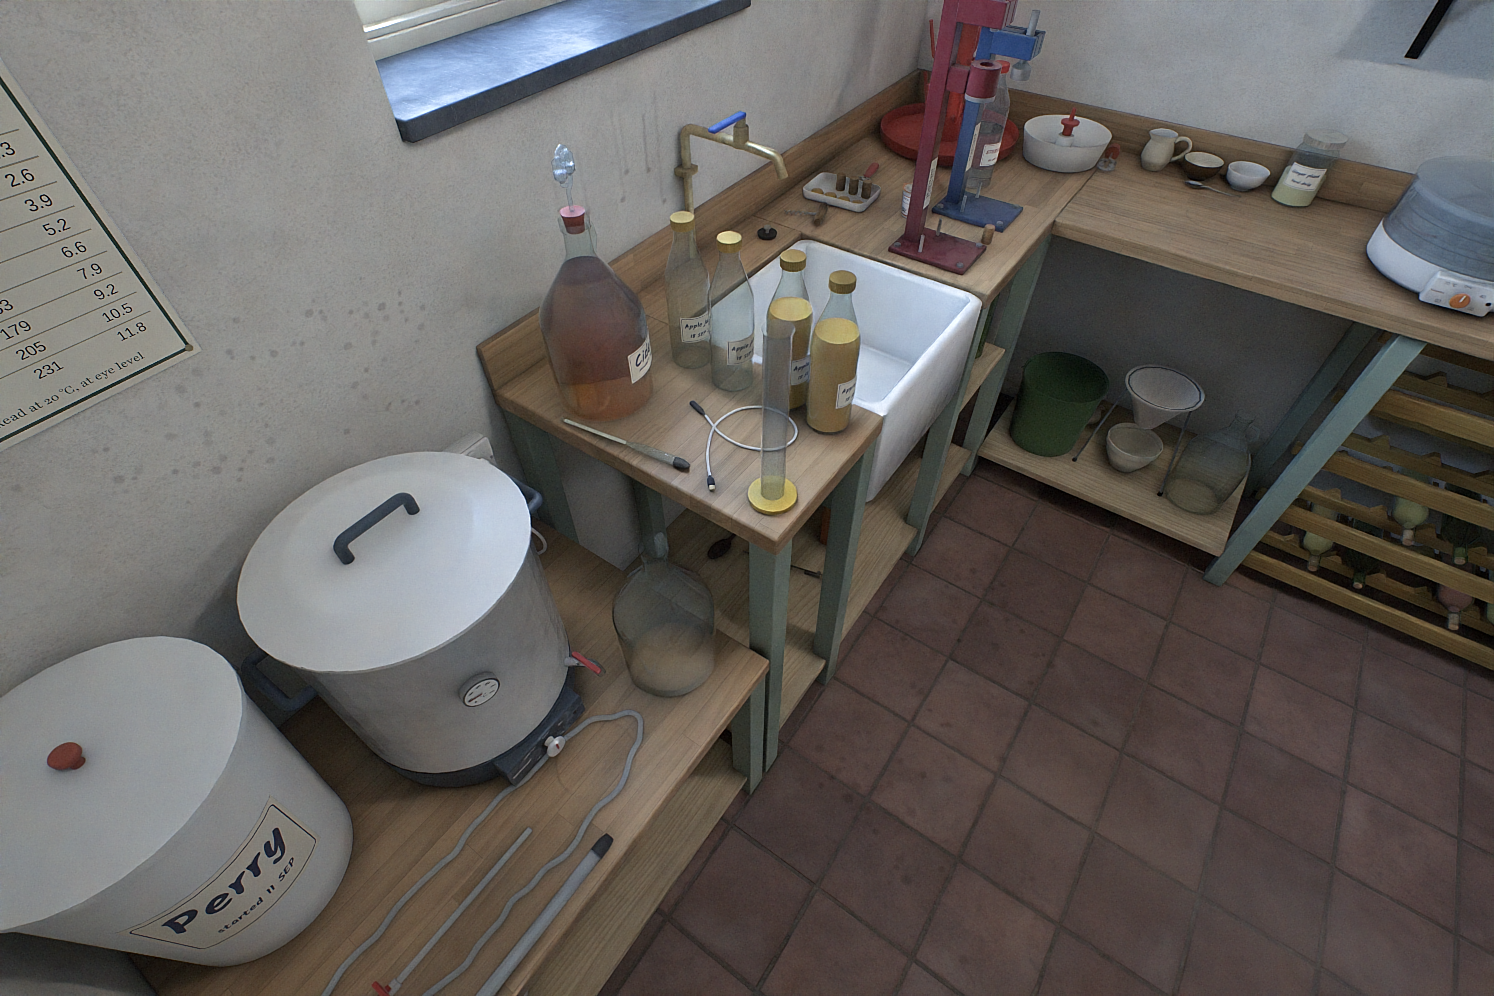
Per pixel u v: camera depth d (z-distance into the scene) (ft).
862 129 6.494
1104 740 5.832
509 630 3.149
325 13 2.712
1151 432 7.227
